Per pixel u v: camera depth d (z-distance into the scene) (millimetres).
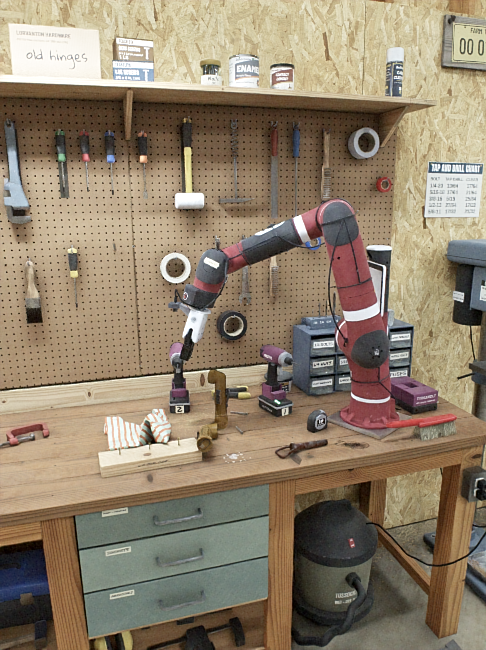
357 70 2001
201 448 1505
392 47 2020
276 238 1599
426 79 2095
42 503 1316
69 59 1512
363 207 2121
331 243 1427
